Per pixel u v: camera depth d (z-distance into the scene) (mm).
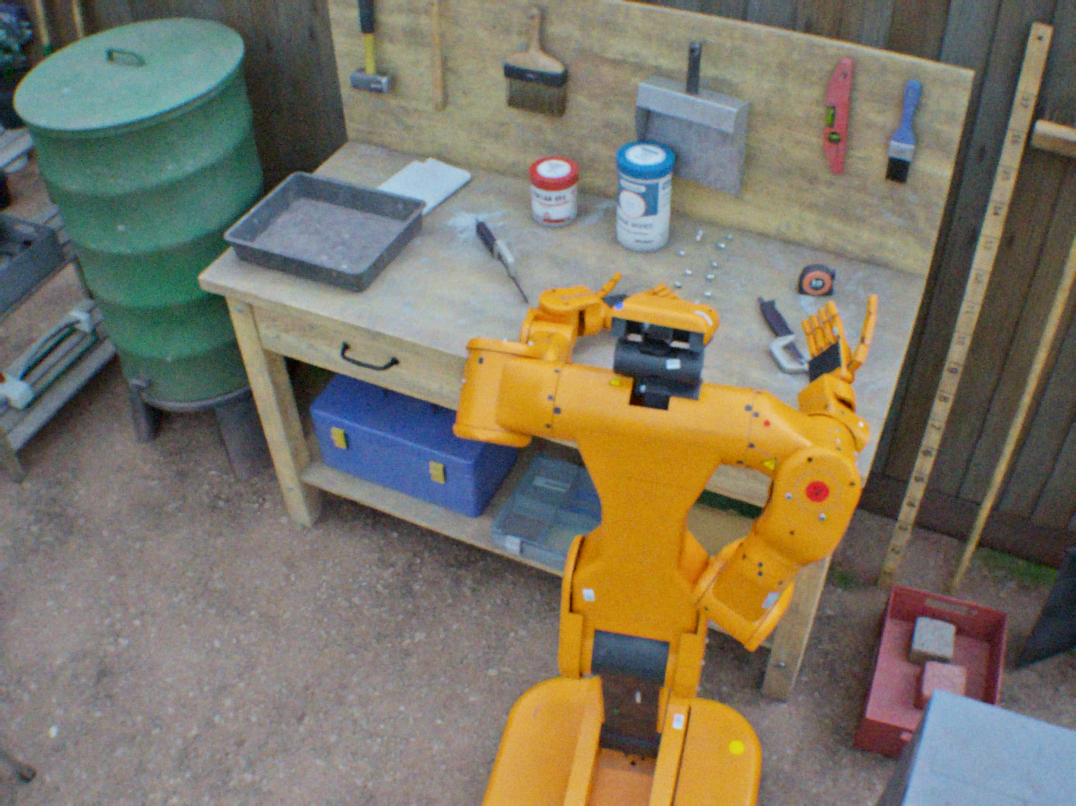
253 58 2808
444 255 2358
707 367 2073
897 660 2561
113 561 2856
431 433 2609
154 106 2269
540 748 2033
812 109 2125
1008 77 1974
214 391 2868
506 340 1426
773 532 1341
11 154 2717
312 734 2472
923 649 2503
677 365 1310
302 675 2591
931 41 2003
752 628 1466
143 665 2610
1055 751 1758
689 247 2359
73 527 2947
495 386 1415
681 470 1365
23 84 2411
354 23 2476
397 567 2836
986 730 1800
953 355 2303
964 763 1754
